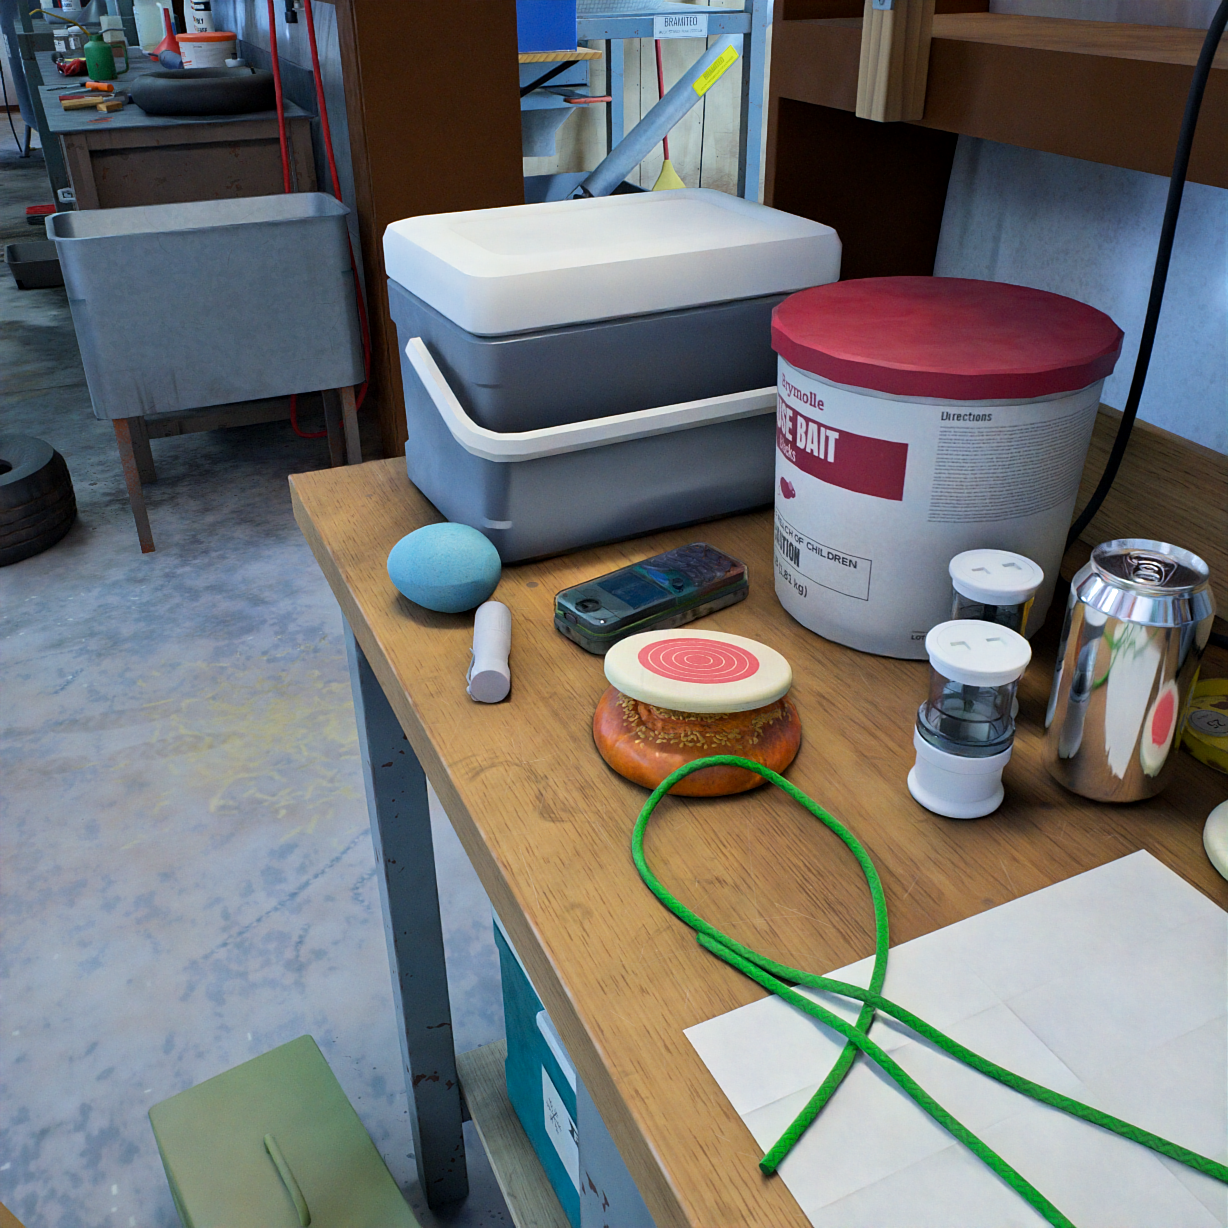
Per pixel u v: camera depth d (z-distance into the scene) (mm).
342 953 1766
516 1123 1302
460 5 2615
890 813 621
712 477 907
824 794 635
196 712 2315
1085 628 588
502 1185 1240
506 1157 1266
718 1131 458
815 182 1219
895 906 562
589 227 880
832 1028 499
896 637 740
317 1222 1215
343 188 3881
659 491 889
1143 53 812
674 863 589
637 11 4139
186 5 4168
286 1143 1294
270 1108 1333
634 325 816
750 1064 484
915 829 610
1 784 2124
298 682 2405
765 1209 430
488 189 2817
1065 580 821
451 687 728
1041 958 532
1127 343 1093
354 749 2206
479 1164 1462
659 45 5276
